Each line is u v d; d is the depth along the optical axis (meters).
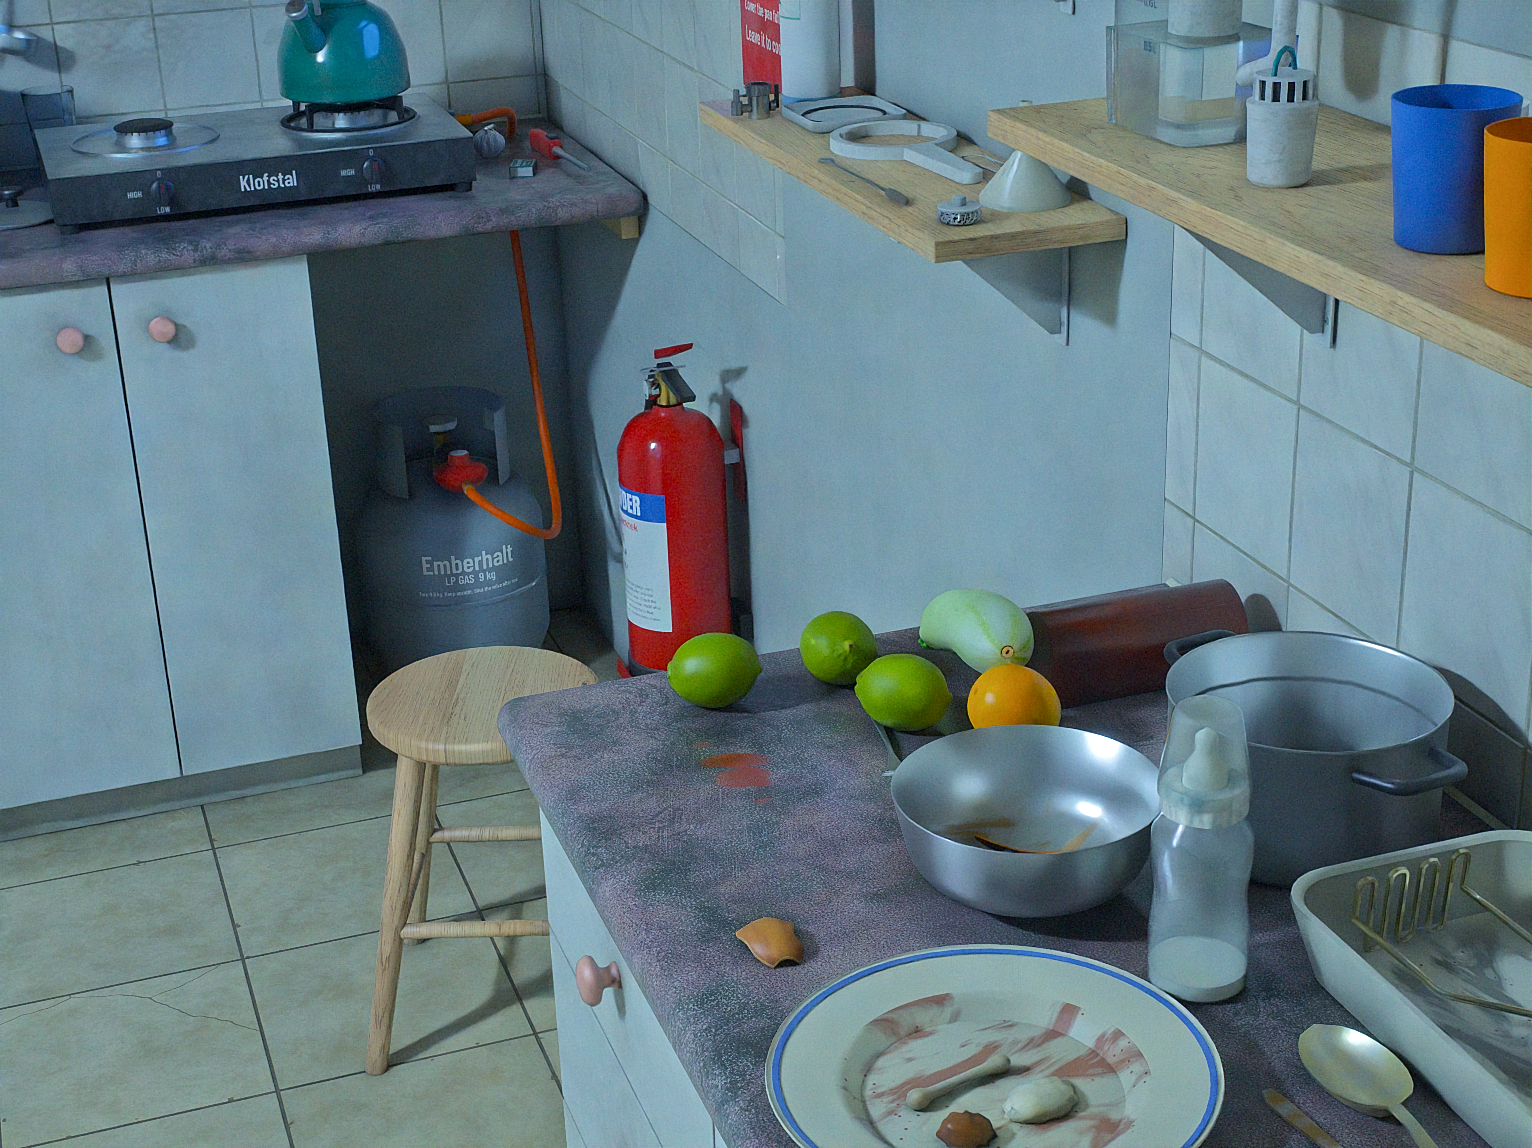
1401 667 1.638
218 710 3.528
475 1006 3.085
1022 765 1.620
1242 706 1.691
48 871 3.457
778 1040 1.369
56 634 3.403
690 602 3.185
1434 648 1.664
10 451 3.286
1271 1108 1.330
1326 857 1.534
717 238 3.145
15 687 3.411
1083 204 2.047
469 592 3.794
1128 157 1.549
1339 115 1.644
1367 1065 1.355
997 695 1.714
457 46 3.863
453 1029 3.037
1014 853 1.453
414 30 3.831
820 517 2.919
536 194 3.433
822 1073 1.345
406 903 2.902
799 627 3.074
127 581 3.409
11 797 3.470
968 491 2.443
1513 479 1.544
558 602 4.288
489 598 3.812
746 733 1.790
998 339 2.307
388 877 2.890
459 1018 3.060
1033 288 2.132
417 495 3.797
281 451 3.416
